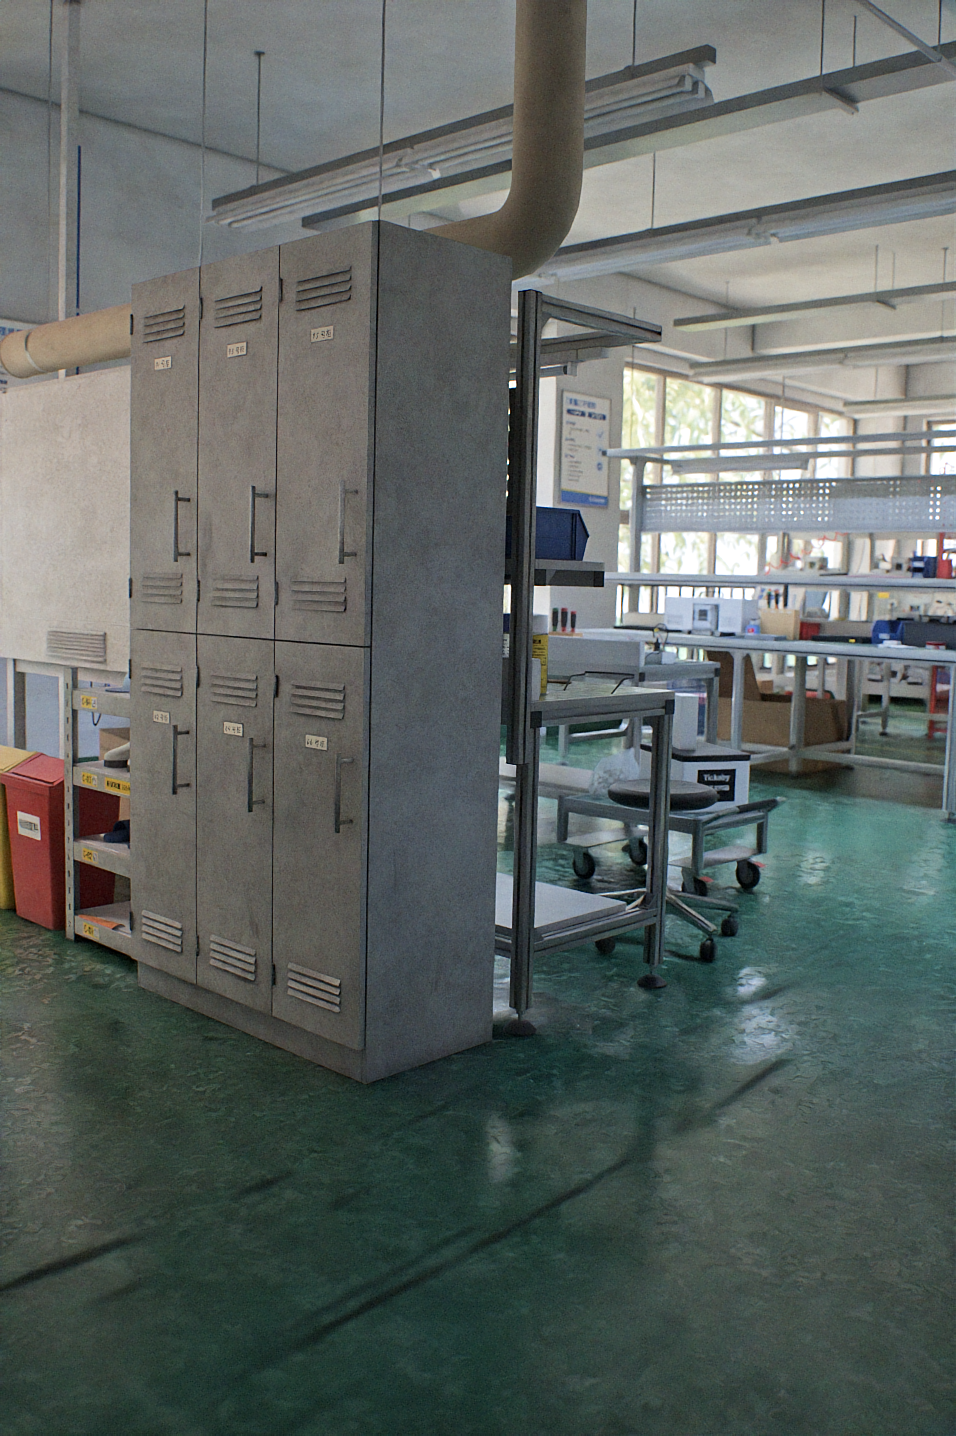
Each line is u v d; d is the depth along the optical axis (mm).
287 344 2764
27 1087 2675
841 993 3438
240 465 2902
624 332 3132
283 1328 1832
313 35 5206
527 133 2848
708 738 5587
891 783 7201
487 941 2994
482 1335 1830
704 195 7276
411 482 2697
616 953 3775
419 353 2682
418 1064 2862
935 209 5071
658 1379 1732
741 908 4333
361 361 2603
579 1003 3318
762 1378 1736
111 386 4199
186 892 3147
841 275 9048
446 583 2797
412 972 2823
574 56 2832
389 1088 2732
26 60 5487
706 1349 1804
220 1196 2228
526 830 3028
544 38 2813
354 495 2639
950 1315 1894
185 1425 1608
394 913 2768
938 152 6394
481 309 2803
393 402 2642
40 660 4625
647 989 3444
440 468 2755
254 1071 2805
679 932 4018
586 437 9057
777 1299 1937
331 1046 2821
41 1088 2672
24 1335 1790
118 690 3644
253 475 2870
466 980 2953
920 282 9165
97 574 4319
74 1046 2918
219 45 5318
